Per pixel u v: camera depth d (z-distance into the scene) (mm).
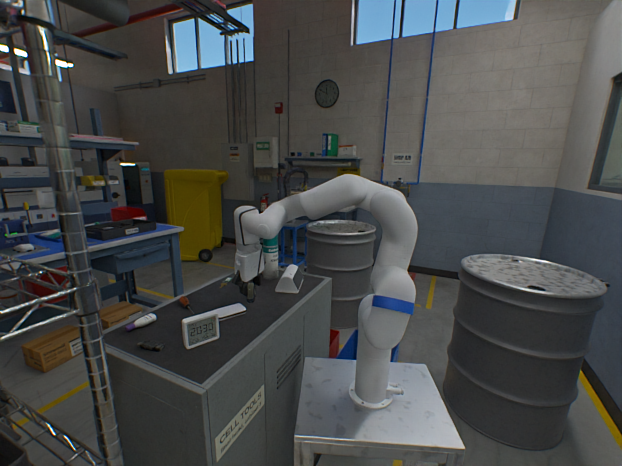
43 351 1967
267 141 4399
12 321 2113
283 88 4285
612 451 1515
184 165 5430
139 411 751
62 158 347
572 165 2796
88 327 398
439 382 1978
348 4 3682
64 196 355
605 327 1903
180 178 3969
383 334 701
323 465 1415
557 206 3041
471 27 3209
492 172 3409
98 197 4861
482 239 3600
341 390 895
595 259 2142
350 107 3937
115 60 5296
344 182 755
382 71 3678
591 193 2340
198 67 4946
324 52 3930
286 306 1024
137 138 5809
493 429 1559
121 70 5602
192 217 4141
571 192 2734
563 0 2862
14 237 1692
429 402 856
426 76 3487
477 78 3282
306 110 4207
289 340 982
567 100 3003
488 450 1507
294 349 1027
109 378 433
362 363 822
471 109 3367
